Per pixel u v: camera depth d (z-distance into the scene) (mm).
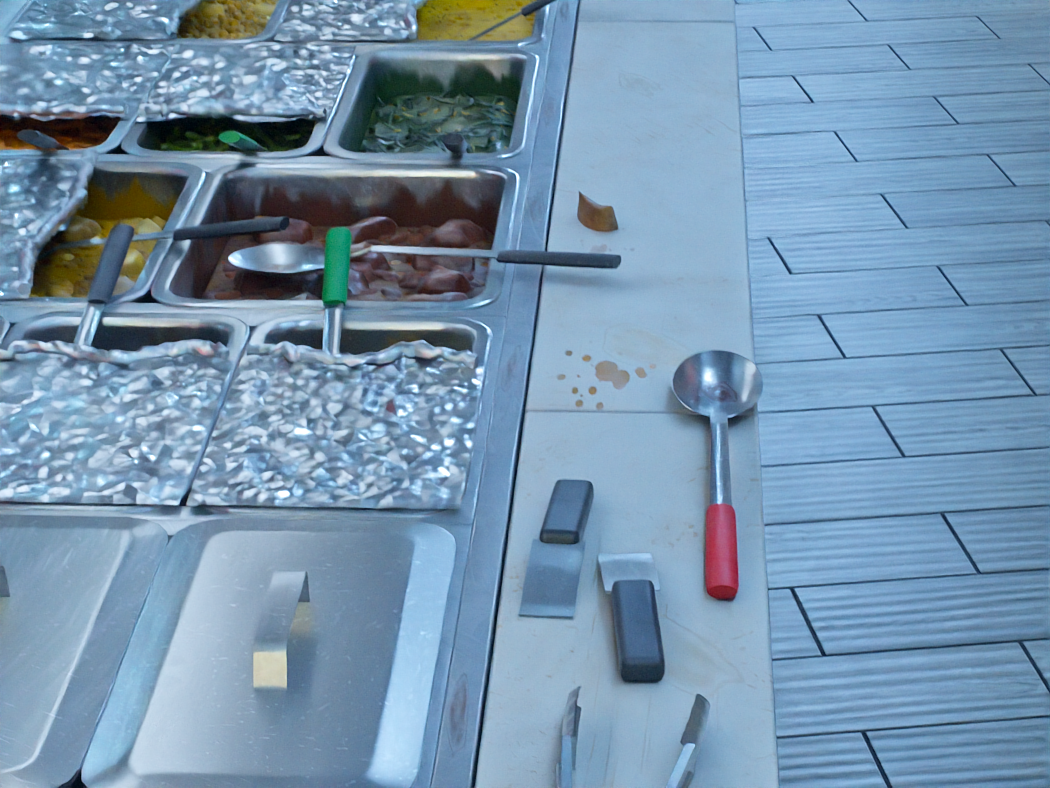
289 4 2754
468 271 2198
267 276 2165
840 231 4765
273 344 1902
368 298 2146
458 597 1589
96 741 1435
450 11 2860
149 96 2465
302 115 2397
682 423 1811
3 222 2163
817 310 4430
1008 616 3473
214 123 2509
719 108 2433
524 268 2075
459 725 1456
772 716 1462
